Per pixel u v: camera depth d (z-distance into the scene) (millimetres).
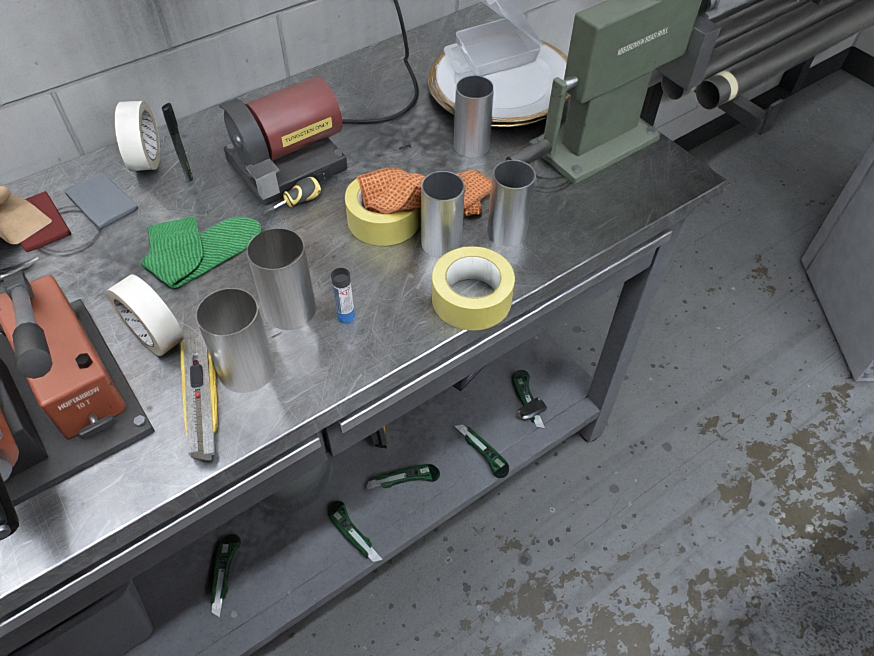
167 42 1281
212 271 1147
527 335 1293
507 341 1262
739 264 2370
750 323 2230
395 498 1697
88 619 1282
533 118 1326
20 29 1137
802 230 2460
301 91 1202
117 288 987
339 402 1010
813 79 2910
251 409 1002
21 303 839
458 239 1152
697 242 2426
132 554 963
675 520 1861
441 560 1796
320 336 1075
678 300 2281
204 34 1311
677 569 1788
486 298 1054
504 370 1908
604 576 1777
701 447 1983
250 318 1003
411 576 1773
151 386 1023
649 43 1186
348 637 1691
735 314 2250
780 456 1969
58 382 908
